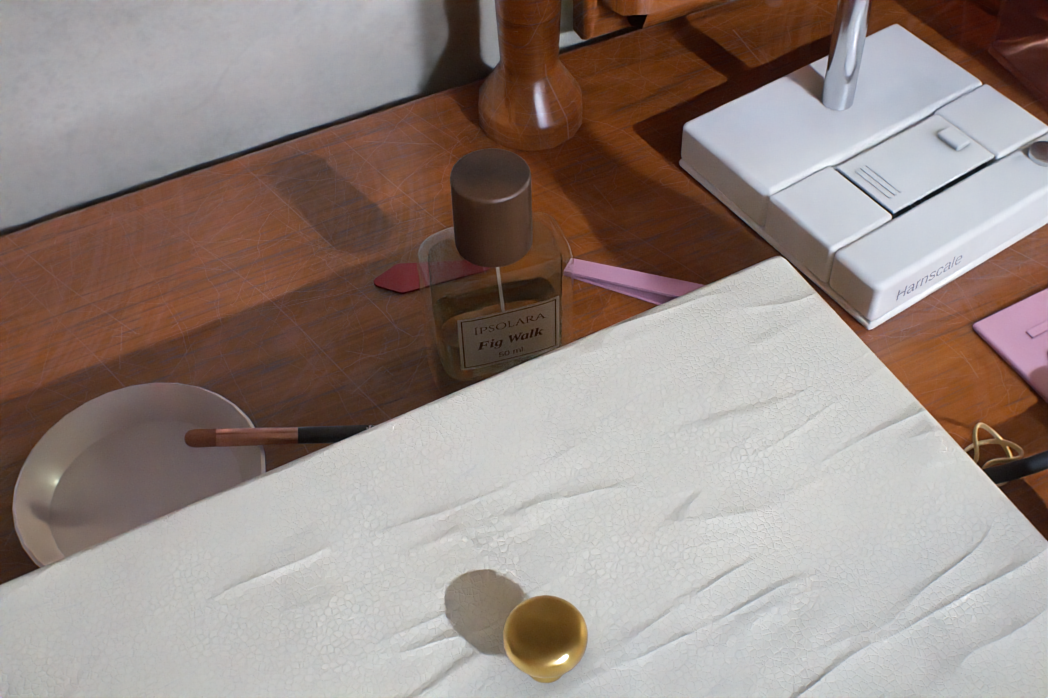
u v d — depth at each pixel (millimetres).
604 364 344
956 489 316
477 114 604
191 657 290
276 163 584
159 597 300
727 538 308
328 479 321
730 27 646
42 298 531
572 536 309
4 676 287
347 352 509
